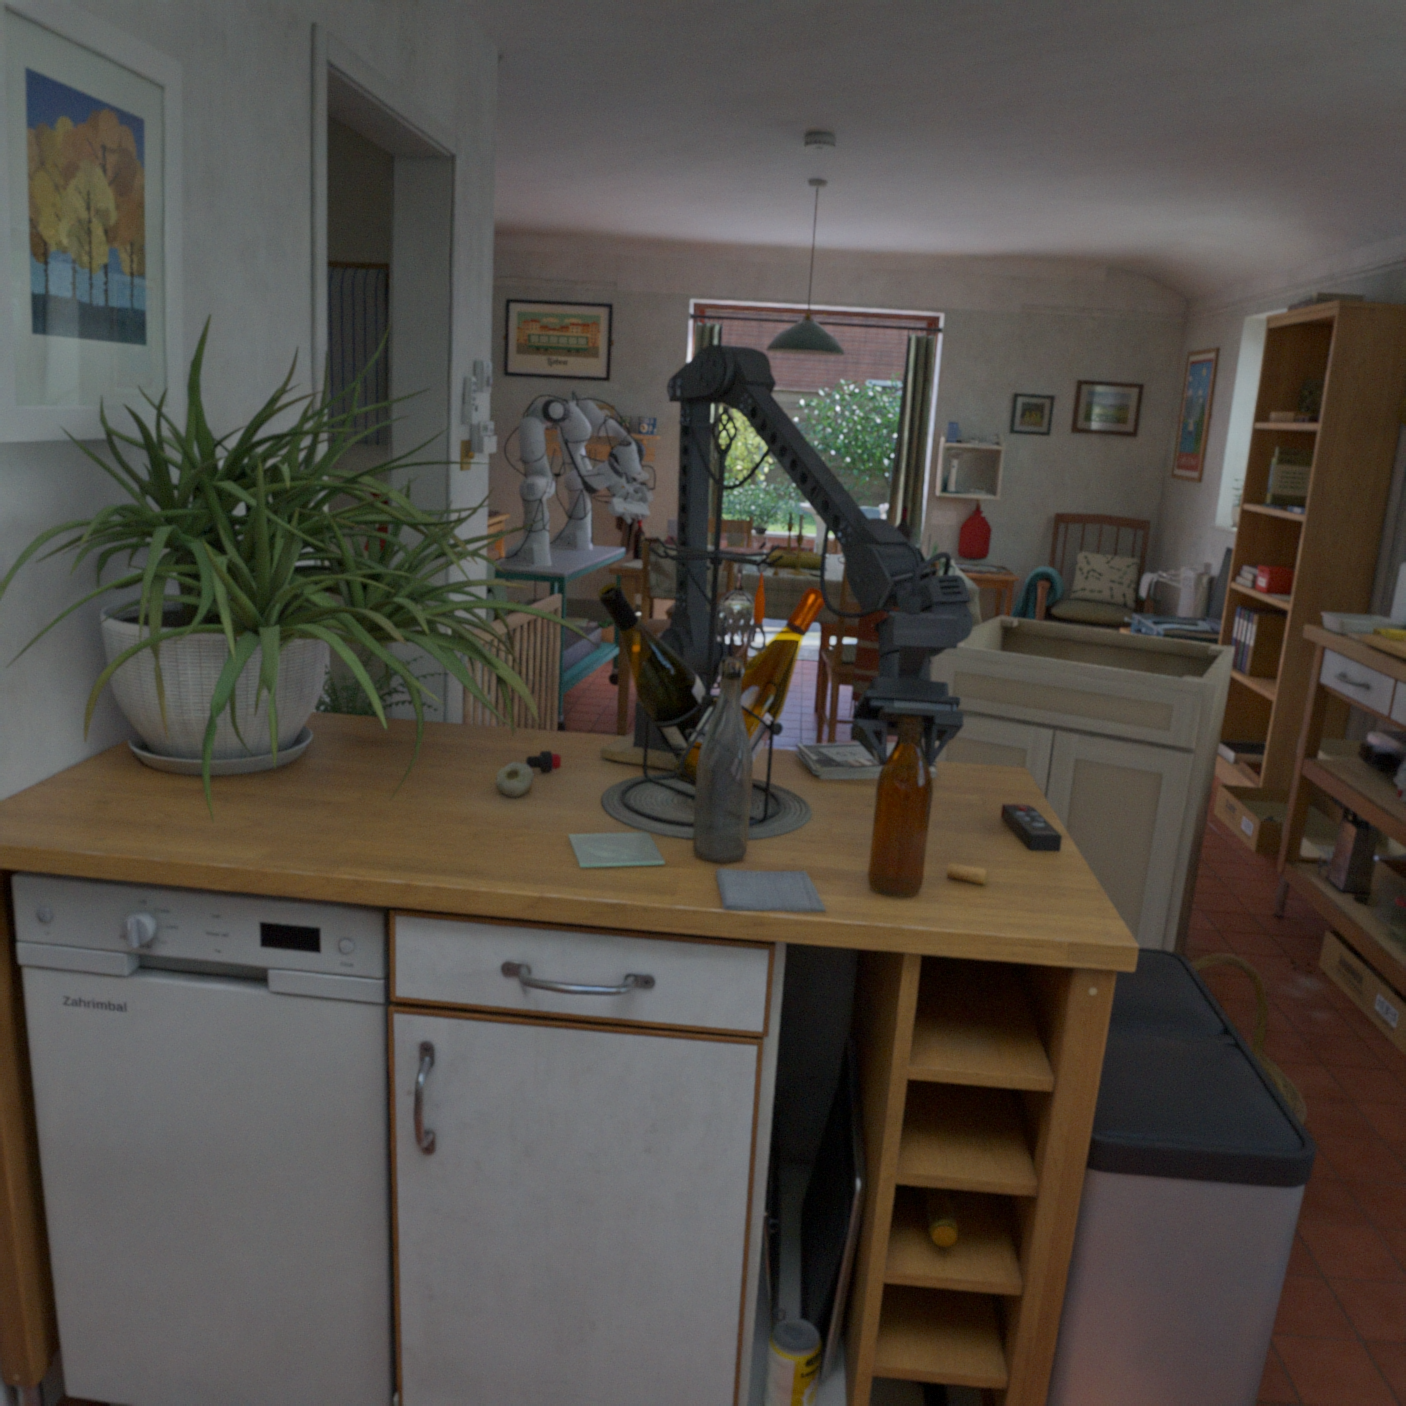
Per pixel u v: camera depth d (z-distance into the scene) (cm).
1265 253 551.4
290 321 219.1
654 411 745.0
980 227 597.1
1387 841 411.7
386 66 255.5
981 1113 146.4
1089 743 286.2
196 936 136.1
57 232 144.6
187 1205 145.1
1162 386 715.6
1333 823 445.0
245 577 139.7
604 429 566.0
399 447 323.8
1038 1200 132.6
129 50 153.7
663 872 135.8
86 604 161.8
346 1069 138.7
